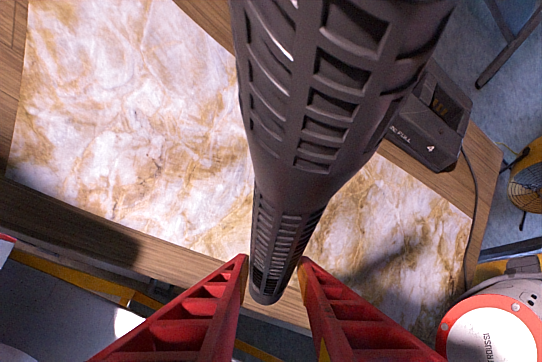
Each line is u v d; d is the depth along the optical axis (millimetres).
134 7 303
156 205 332
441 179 497
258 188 74
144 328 63
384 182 452
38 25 281
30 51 280
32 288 304
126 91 306
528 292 190
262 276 135
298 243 101
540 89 1794
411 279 497
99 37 295
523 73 1712
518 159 1481
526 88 1742
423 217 491
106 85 299
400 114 383
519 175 1504
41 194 290
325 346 79
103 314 334
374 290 472
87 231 308
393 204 464
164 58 315
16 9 276
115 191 313
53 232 297
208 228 361
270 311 412
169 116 323
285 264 119
